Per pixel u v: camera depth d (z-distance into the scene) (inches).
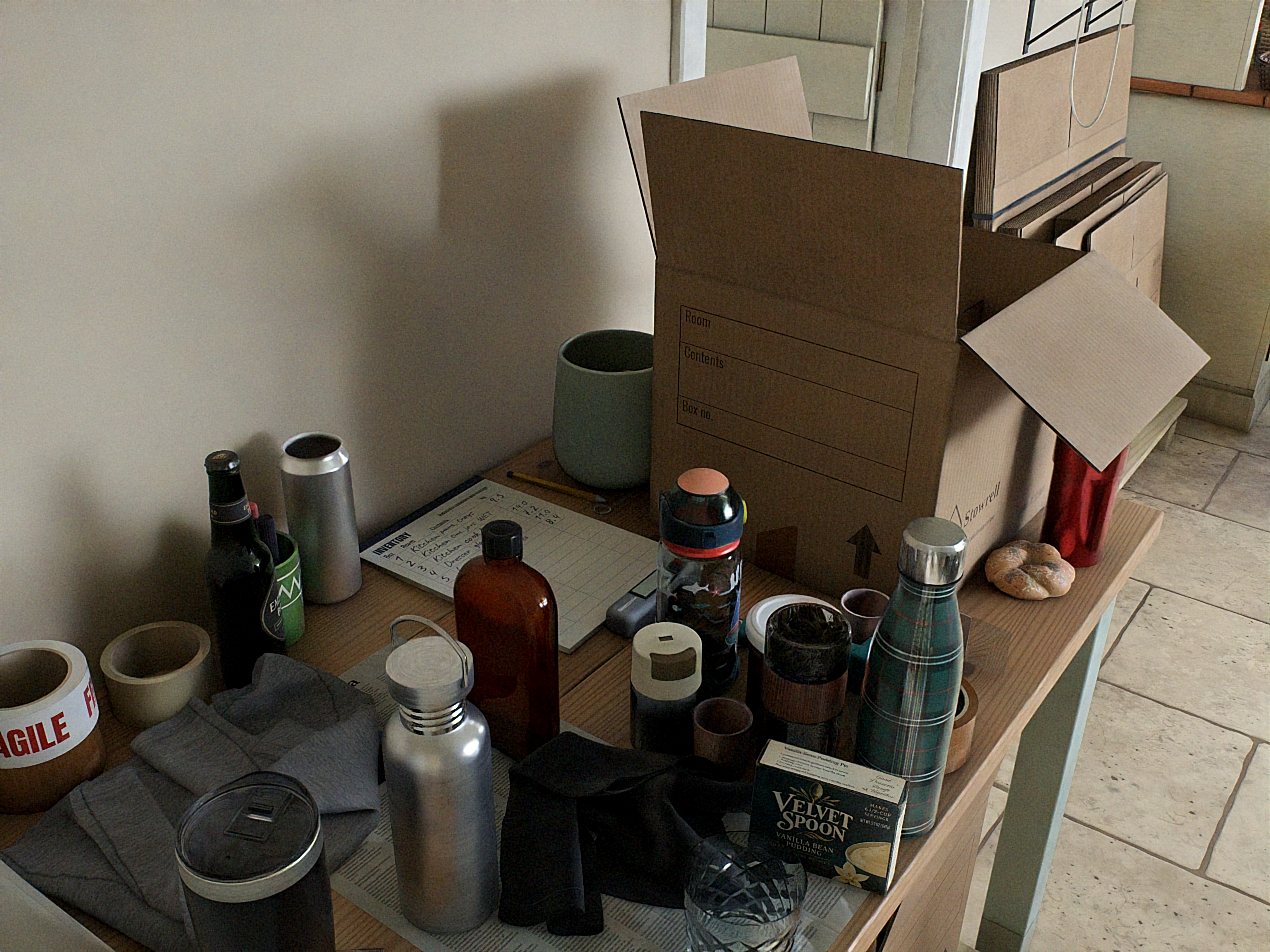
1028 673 45.34
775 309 46.14
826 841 35.75
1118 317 47.72
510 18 52.22
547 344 61.03
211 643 46.32
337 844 37.00
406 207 50.58
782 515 49.60
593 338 57.56
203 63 41.04
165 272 42.25
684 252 47.62
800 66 98.00
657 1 60.08
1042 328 44.66
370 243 49.56
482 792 32.79
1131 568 53.17
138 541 44.61
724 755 39.33
